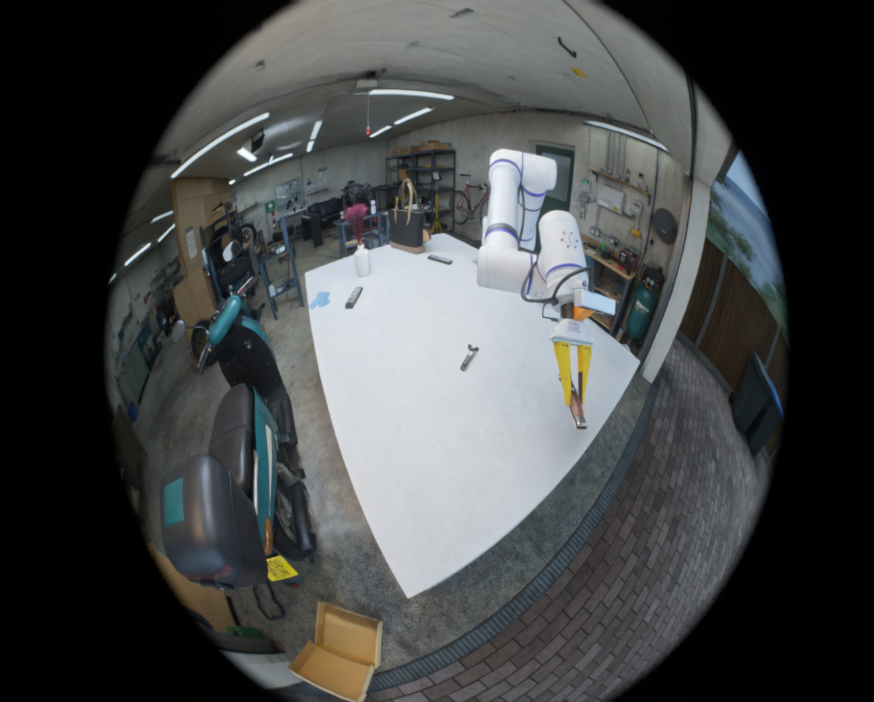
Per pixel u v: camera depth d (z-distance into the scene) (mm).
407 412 733
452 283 1345
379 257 1669
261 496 592
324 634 577
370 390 790
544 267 477
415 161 5412
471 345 919
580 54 431
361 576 931
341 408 729
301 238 6049
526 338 1002
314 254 4598
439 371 860
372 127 3859
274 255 2323
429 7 279
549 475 576
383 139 5979
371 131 4305
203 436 1301
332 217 6171
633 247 2120
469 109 2858
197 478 258
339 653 488
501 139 3099
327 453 1493
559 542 1067
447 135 4055
